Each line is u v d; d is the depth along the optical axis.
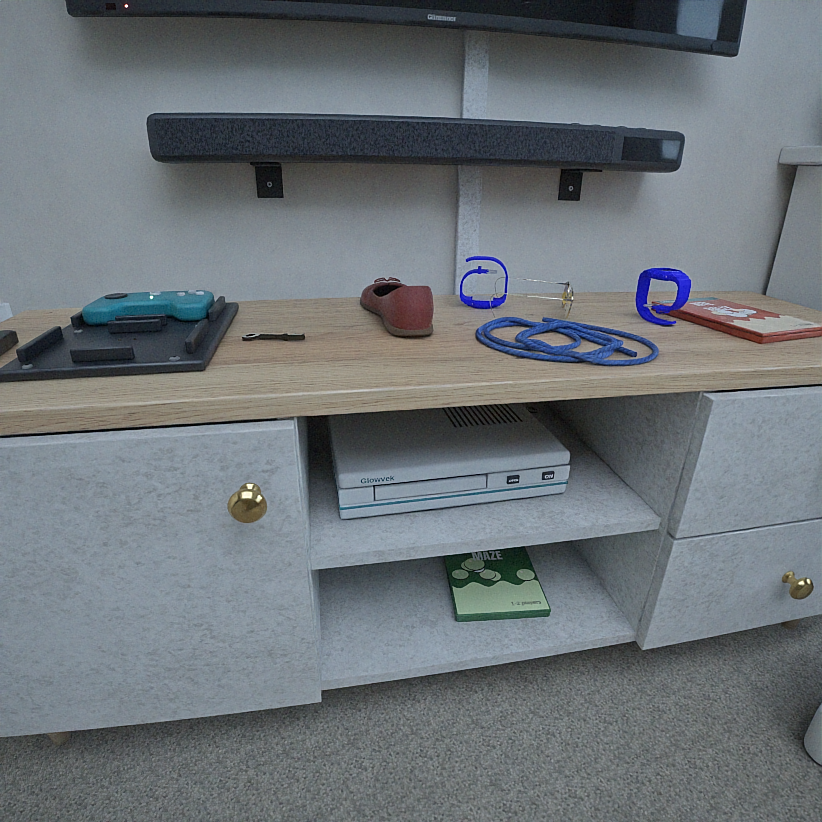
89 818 0.564
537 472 0.641
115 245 0.782
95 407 0.430
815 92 0.876
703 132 0.873
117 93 0.702
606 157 0.769
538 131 0.737
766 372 0.544
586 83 0.808
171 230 0.789
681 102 0.845
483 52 0.750
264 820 0.575
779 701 0.714
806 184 0.893
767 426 0.559
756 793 0.598
